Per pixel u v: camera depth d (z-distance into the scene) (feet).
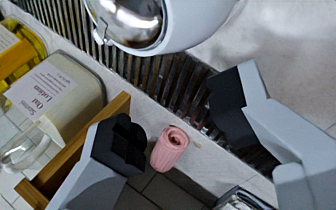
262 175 1.226
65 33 1.421
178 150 1.332
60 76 1.431
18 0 1.512
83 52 1.450
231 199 1.448
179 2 0.397
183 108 1.345
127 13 0.423
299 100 0.789
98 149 0.255
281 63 0.739
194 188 1.890
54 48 1.652
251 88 0.190
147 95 1.352
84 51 1.435
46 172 1.137
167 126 1.454
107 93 1.630
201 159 1.490
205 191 1.805
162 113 1.385
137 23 0.434
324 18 0.567
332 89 0.685
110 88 1.553
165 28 0.448
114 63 1.324
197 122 1.287
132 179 1.998
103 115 1.355
